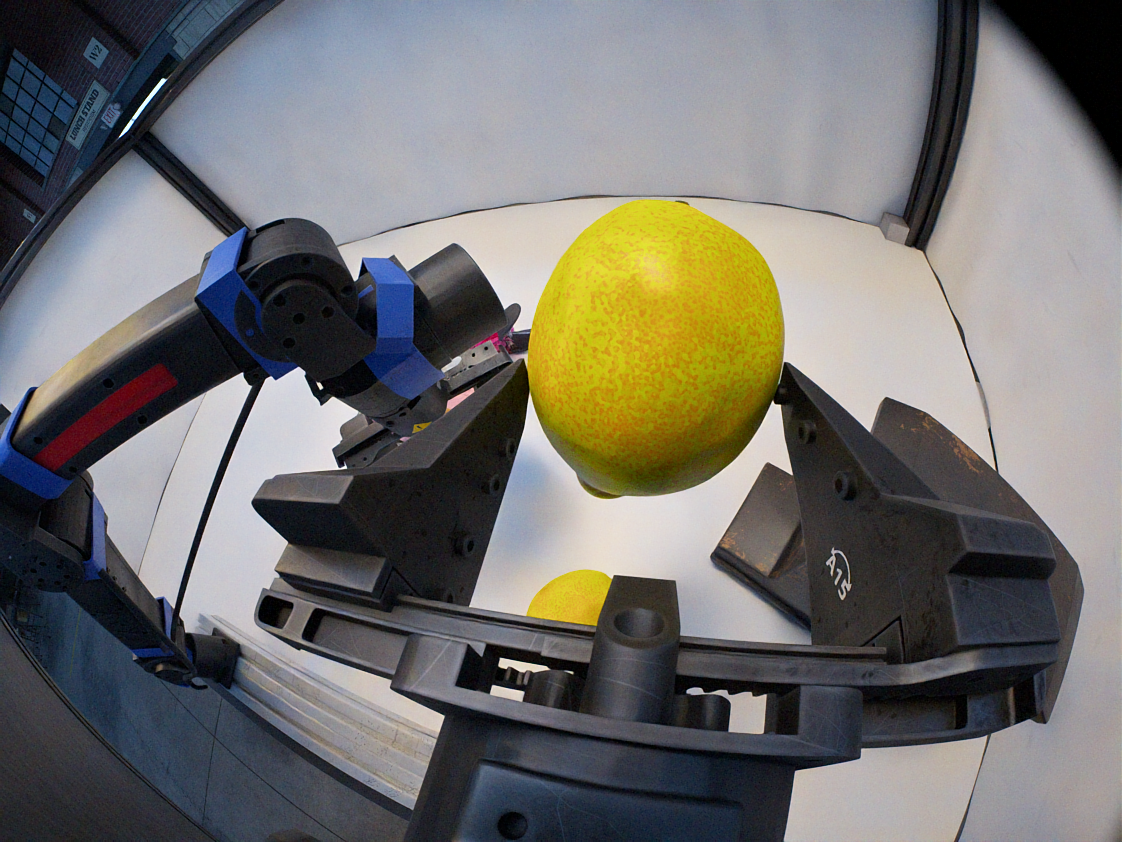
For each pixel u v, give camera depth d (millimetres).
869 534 55
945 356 279
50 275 424
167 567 697
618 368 87
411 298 190
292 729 424
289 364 188
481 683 72
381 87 418
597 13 243
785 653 54
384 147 548
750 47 208
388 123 492
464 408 103
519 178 574
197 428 807
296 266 147
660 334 79
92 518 221
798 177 367
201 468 741
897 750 218
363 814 1300
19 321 395
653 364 82
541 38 304
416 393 256
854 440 62
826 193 365
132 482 721
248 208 712
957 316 270
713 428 88
